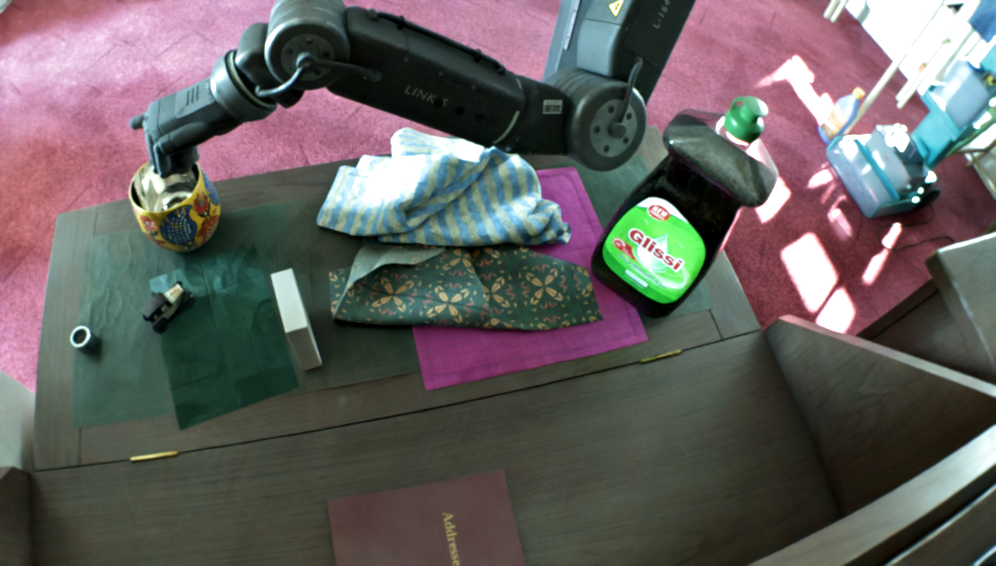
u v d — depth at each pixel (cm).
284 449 50.2
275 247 60.7
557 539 48.4
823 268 160.3
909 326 61.5
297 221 62.6
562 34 102.6
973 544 22.8
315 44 39.9
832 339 50.4
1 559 36.7
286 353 54.8
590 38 53.4
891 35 229.0
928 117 163.0
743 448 53.9
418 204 59.9
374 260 59.2
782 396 57.1
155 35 187.3
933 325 57.6
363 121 171.1
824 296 155.0
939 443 38.0
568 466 51.8
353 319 56.0
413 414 53.1
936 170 194.3
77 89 171.1
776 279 156.2
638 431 54.1
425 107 47.6
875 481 45.6
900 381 42.2
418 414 53.1
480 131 51.1
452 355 56.3
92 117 164.8
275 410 51.9
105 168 154.7
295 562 45.3
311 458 50.0
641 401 55.7
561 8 99.5
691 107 189.9
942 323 56.2
